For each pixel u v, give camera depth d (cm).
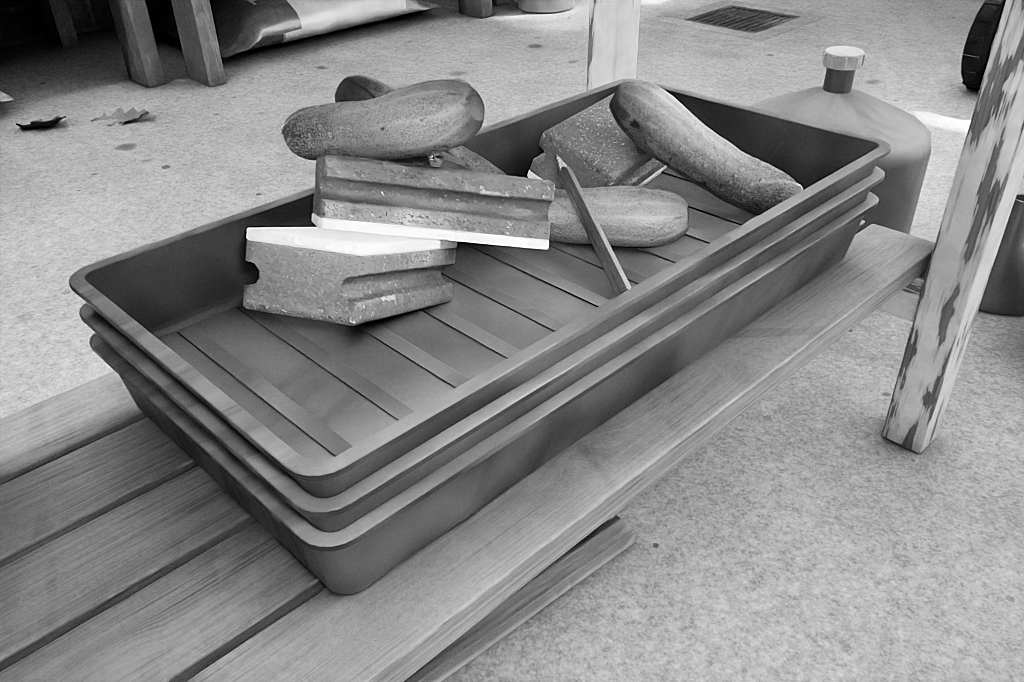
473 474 47.1
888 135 99.4
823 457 82.2
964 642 65.2
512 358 45.2
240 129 158.9
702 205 72.5
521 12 227.6
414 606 44.8
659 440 55.2
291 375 53.7
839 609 67.7
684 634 66.0
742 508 76.8
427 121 52.7
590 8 88.9
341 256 46.3
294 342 56.5
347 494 40.2
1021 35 62.8
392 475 41.2
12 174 142.8
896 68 180.5
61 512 51.1
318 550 40.8
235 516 50.4
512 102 168.8
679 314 56.4
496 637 65.4
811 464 81.4
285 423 49.8
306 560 45.4
